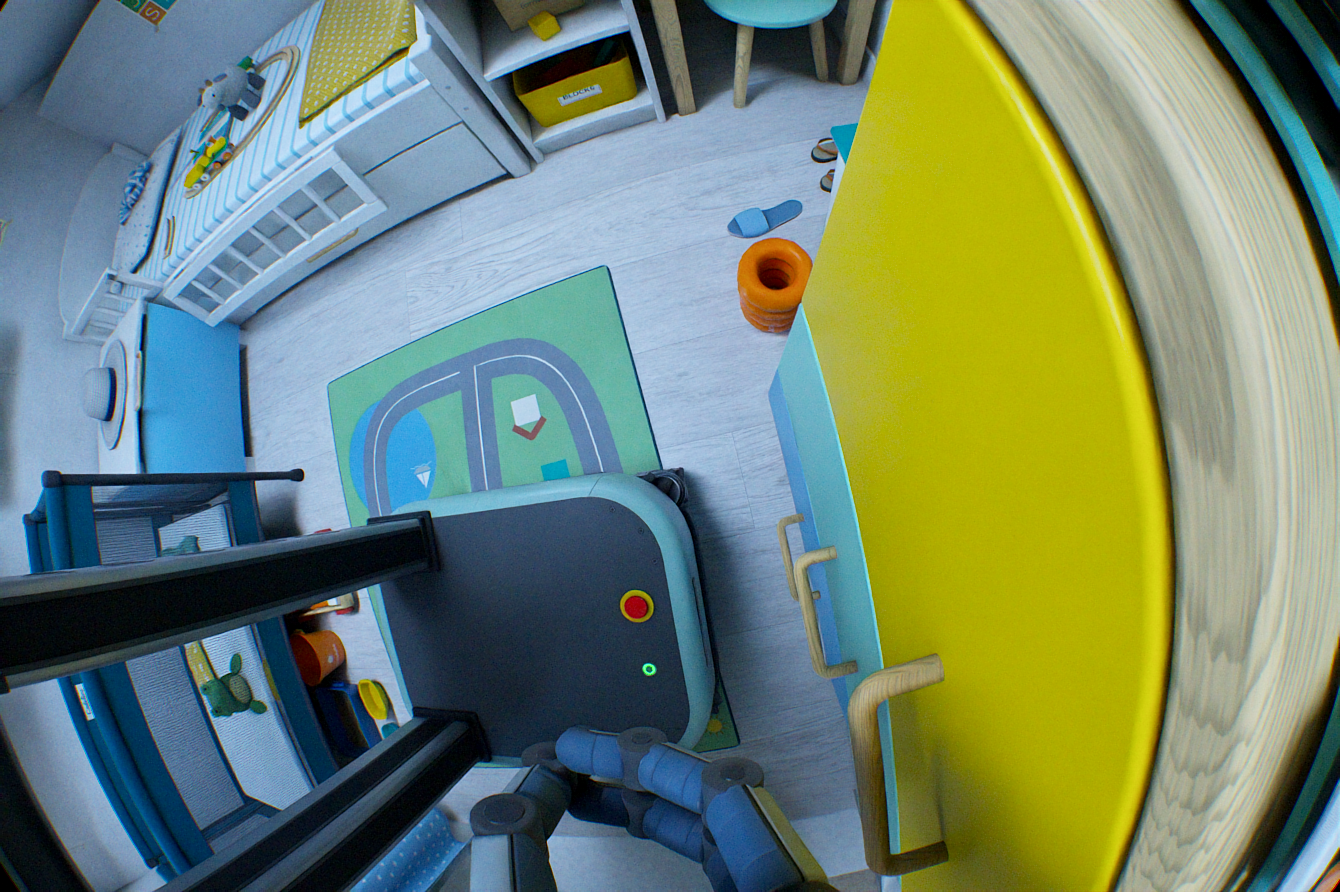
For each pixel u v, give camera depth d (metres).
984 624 0.122
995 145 0.066
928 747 0.193
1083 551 0.070
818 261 0.230
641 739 0.134
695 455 0.915
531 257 0.982
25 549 0.397
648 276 0.942
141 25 0.365
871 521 0.257
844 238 0.177
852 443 0.264
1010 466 0.096
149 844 0.392
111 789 0.379
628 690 0.646
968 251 0.091
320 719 1.046
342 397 1.041
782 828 0.088
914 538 0.183
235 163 0.691
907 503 0.184
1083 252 0.055
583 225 0.967
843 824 0.831
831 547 0.422
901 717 0.249
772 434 0.896
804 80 0.910
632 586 0.651
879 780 0.165
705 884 0.867
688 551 0.683
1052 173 0.055
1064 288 0.062
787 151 0.910
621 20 0.644
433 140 0.779
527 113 0.918
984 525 0.116
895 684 0.167
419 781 0.508
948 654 0.157
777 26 0.648
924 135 0.090
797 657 0.872
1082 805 0.061
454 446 0.984
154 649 0.224
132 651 0.200
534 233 0.983
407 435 1.004
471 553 0.688
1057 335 0.068
